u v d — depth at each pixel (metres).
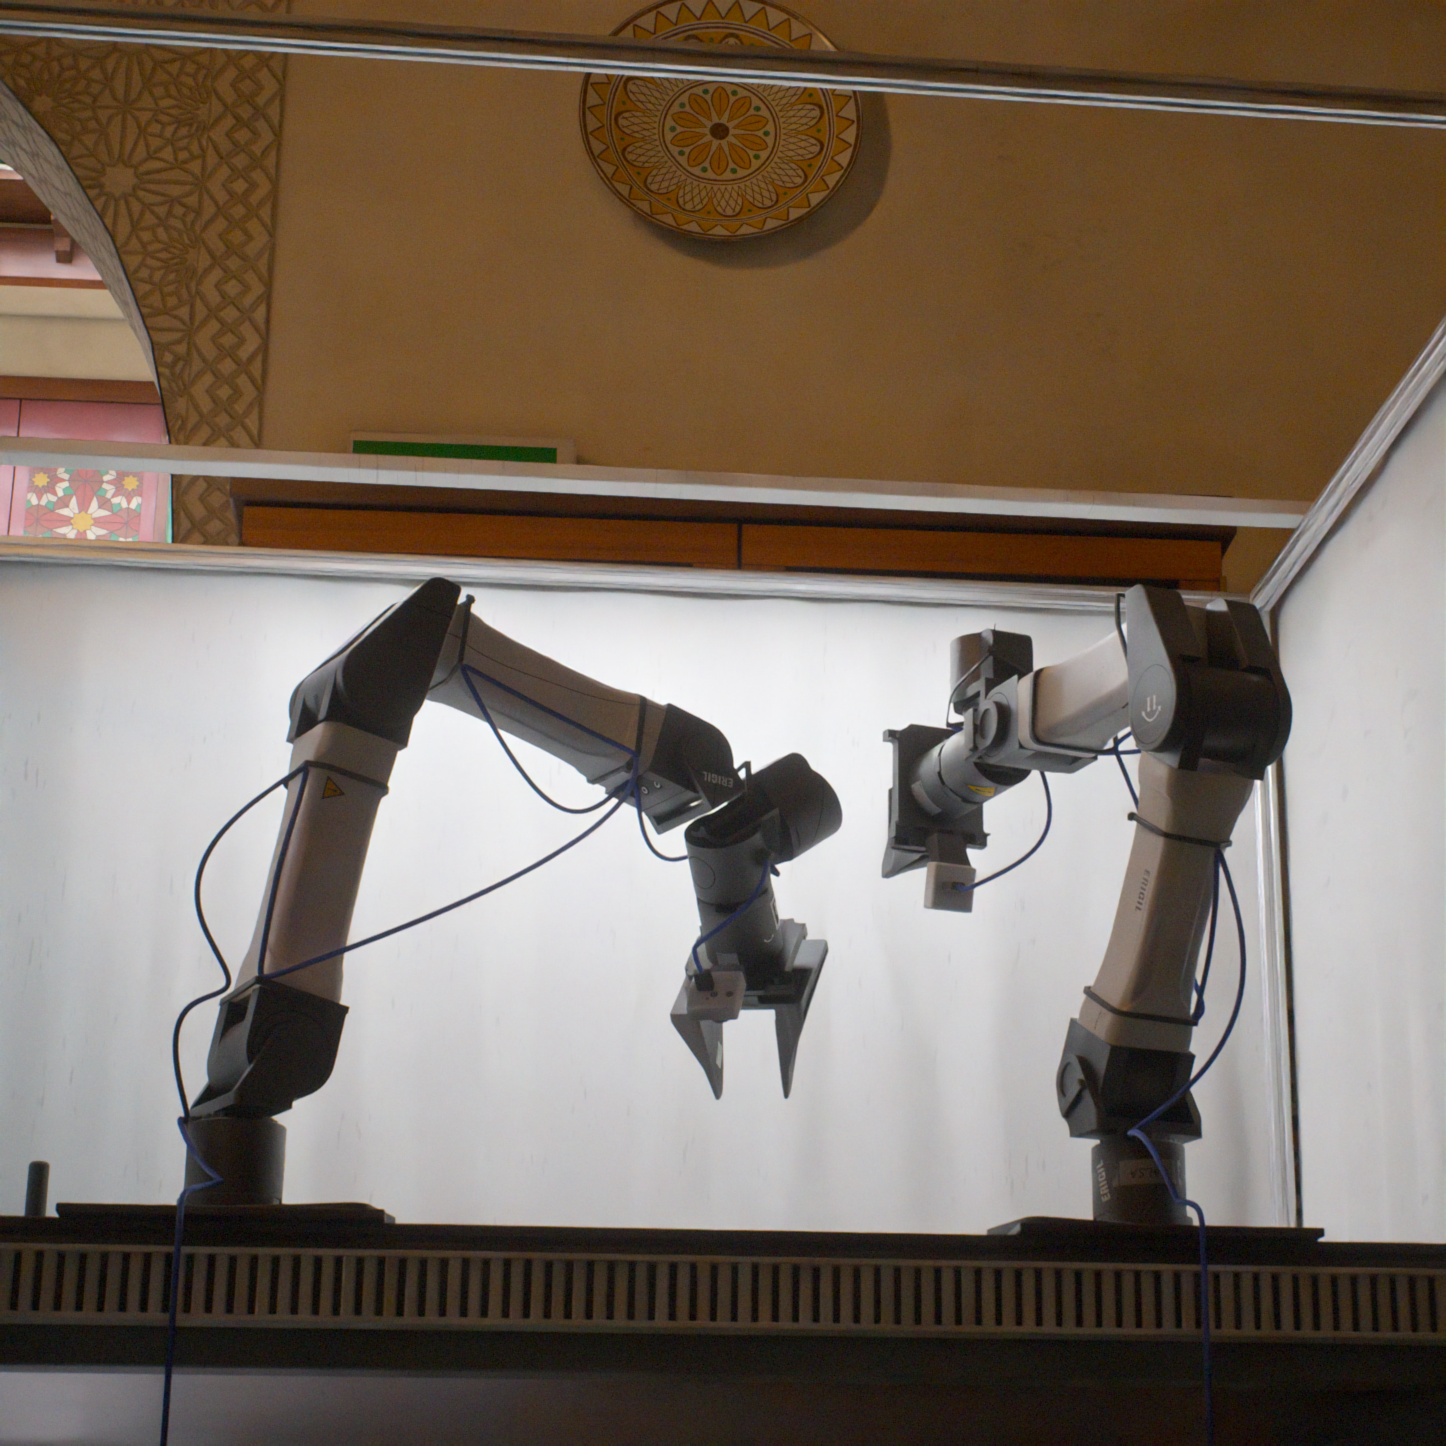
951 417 3.933
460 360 3.890
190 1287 1.906
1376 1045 2.923
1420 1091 2.765
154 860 3.104
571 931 3.138
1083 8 4.146
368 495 3.547
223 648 3.183
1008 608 3.312
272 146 3.954
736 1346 1.975
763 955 2.339
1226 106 2.318
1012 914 3.200
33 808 3.103
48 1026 3.032
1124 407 3.962
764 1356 1.975
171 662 3.173
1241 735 2.111
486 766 3.179
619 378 3.904
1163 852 2.118
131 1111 3.020
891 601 3.295
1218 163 4.090
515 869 3.152
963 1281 1.968
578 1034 3.105
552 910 3.145
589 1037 3.104
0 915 3.066
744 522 3.603
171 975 3.068
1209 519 3.128
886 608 3.291
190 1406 2.497
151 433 13.258
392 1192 3.031
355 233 3.931
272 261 3.903
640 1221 3.049
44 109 3.938
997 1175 3.106
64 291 13.193
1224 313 4.020
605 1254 1.942
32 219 12.647
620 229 3.971
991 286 3.998
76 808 3.105
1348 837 3.023
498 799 3.170
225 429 3.824
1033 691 2.300
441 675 2.211
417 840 3.150
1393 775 2.907
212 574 3.207
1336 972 3.037
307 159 3.957
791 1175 3.078
